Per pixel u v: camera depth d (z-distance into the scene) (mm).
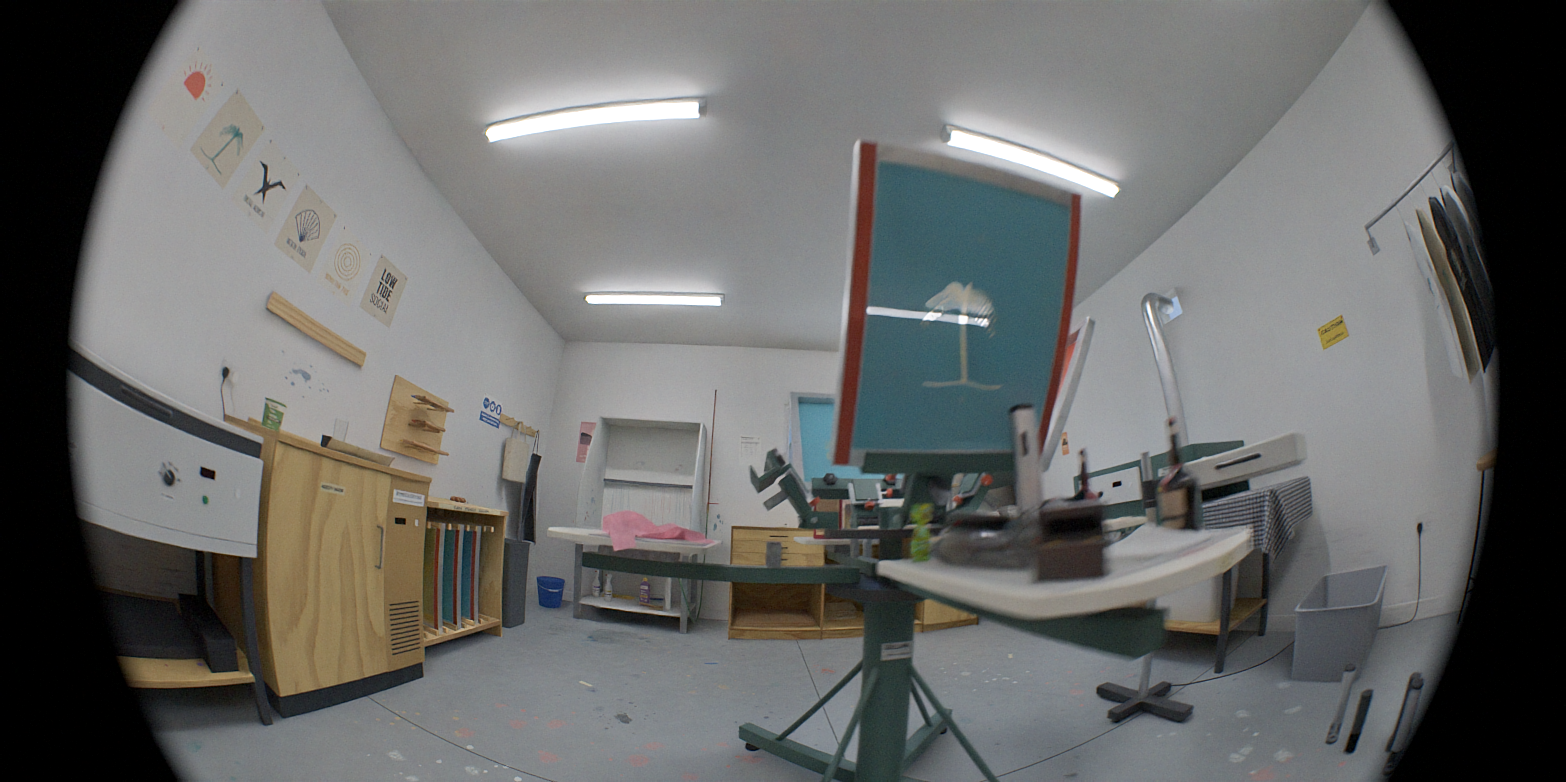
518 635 2043
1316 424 843
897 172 645
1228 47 628
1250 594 1099
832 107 1638
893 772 838
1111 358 2671
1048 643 2087
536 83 1366
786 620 2970
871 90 1527
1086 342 1116
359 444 1425
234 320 574
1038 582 288
